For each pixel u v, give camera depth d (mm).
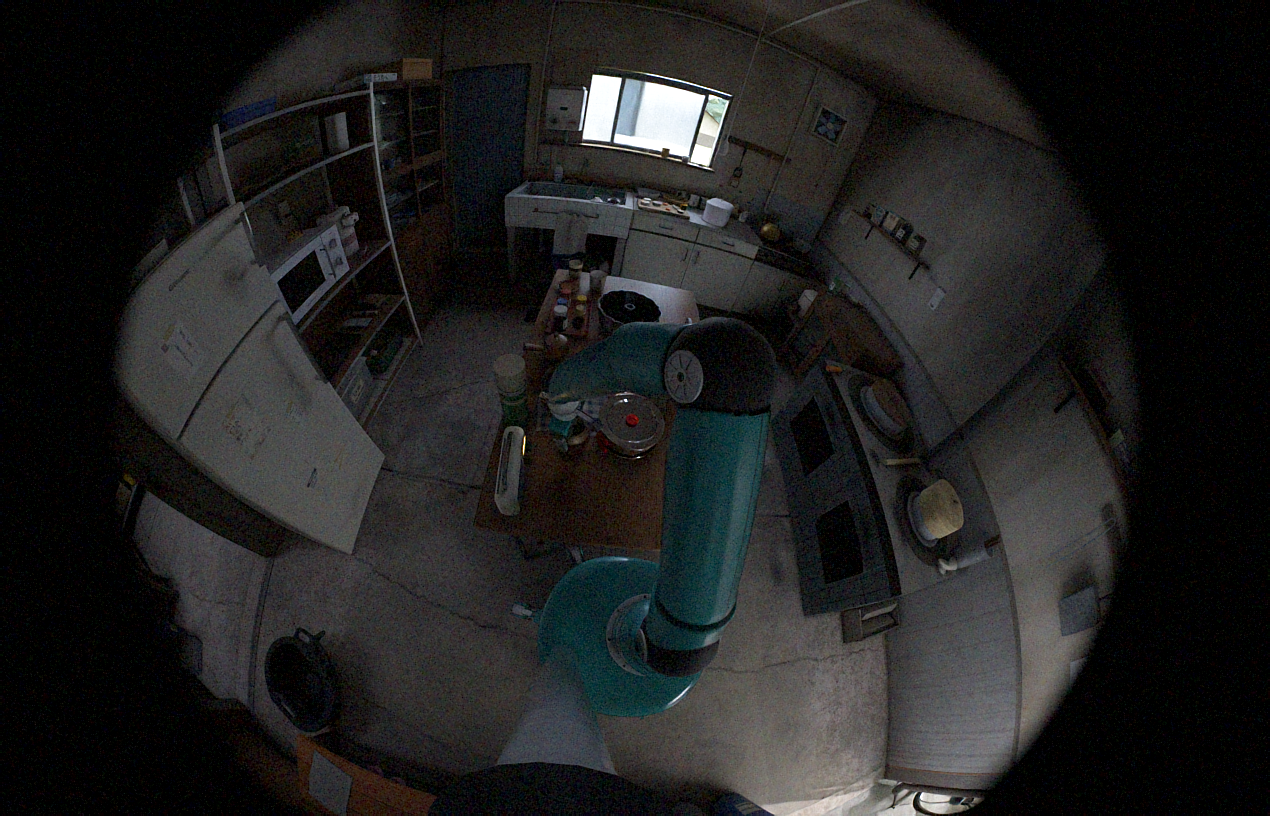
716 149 1984
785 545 1579
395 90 942
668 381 272
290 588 888
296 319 797
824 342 1907
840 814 561
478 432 1658
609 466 905
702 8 883
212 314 321
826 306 1856
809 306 2241
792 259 2346
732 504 264
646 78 1520
